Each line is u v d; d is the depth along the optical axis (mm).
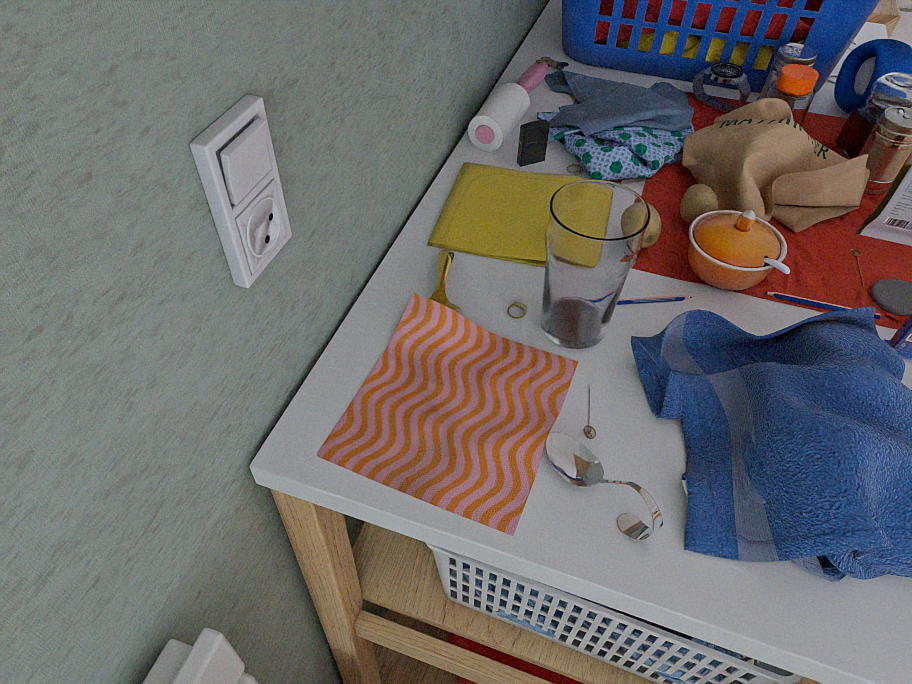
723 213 729
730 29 948
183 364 445
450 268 733
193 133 394
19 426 330
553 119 918
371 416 595
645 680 804
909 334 629
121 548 435
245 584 638
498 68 1039
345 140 589
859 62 941
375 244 728
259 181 453
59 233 321
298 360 617
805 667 473
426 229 778
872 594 497
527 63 1066
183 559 514
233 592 617
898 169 811
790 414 506
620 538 522
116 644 460
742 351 645
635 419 599
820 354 573
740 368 595
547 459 569
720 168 809
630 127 879
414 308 654
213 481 526
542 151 865
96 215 340
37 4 281
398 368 633
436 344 647
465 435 583
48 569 376
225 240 444
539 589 686
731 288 697
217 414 504
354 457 566
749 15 957
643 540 507
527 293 708
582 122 868
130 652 479
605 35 1039
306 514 614
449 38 783
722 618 482
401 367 634
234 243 444
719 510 525
